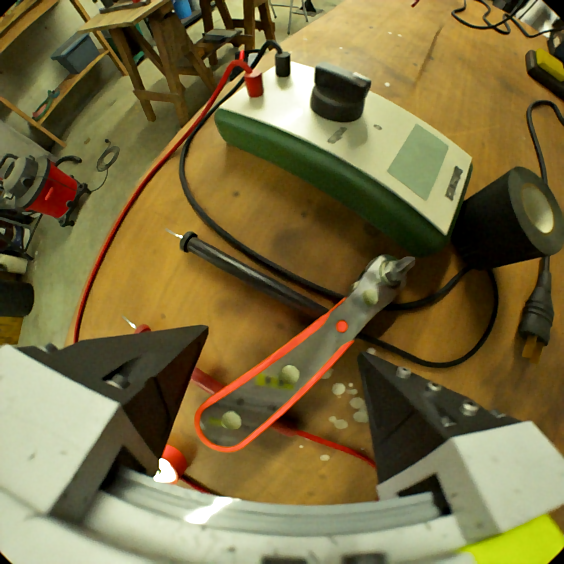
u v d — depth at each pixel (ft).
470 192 0.370
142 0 1.393
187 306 0.374
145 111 3.648
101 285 0.391
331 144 0.279
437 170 0.265
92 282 0.394
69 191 3.197
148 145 3.824
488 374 0.320
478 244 0.284
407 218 0.276
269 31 3.400
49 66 2.909
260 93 0.293
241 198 0.392
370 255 0.367
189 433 0.344
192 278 0.379
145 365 0.166
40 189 2.494
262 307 0.366
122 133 3.985
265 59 0.455
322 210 0.381
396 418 0.182
